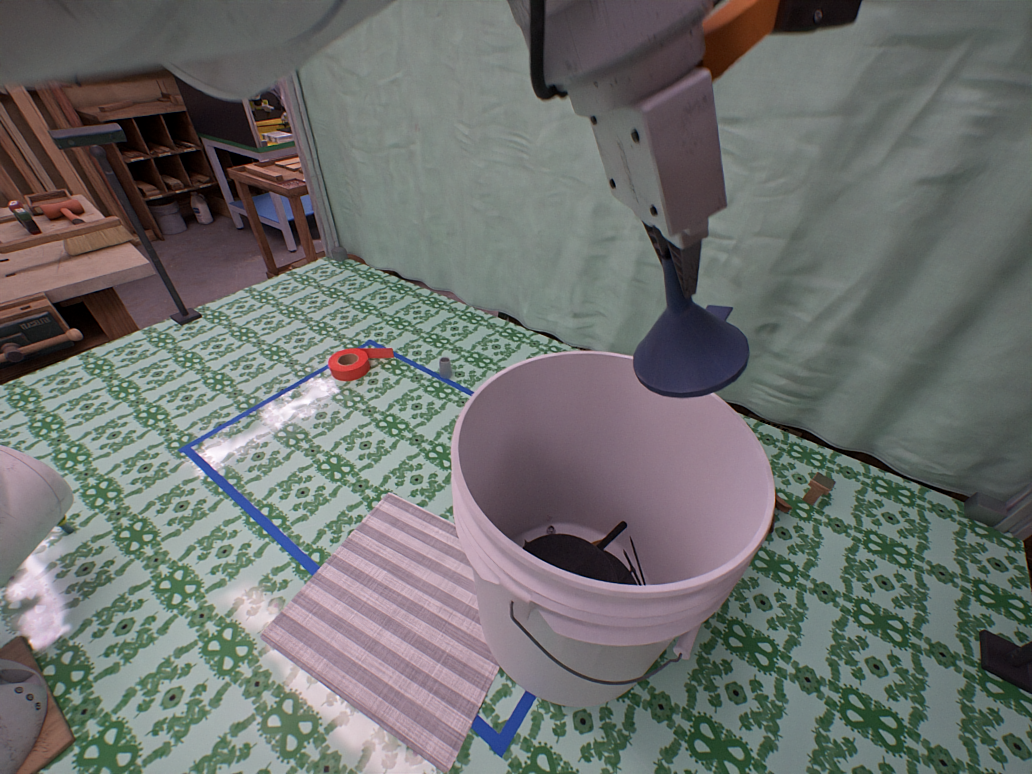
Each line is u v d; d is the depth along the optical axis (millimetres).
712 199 242
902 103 611
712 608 399
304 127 1327
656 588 323
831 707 570
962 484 813
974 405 736
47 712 552
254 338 1195
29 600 664
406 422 957
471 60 934
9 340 1184
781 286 818
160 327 1232
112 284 1394
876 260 713
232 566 707
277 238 3783
